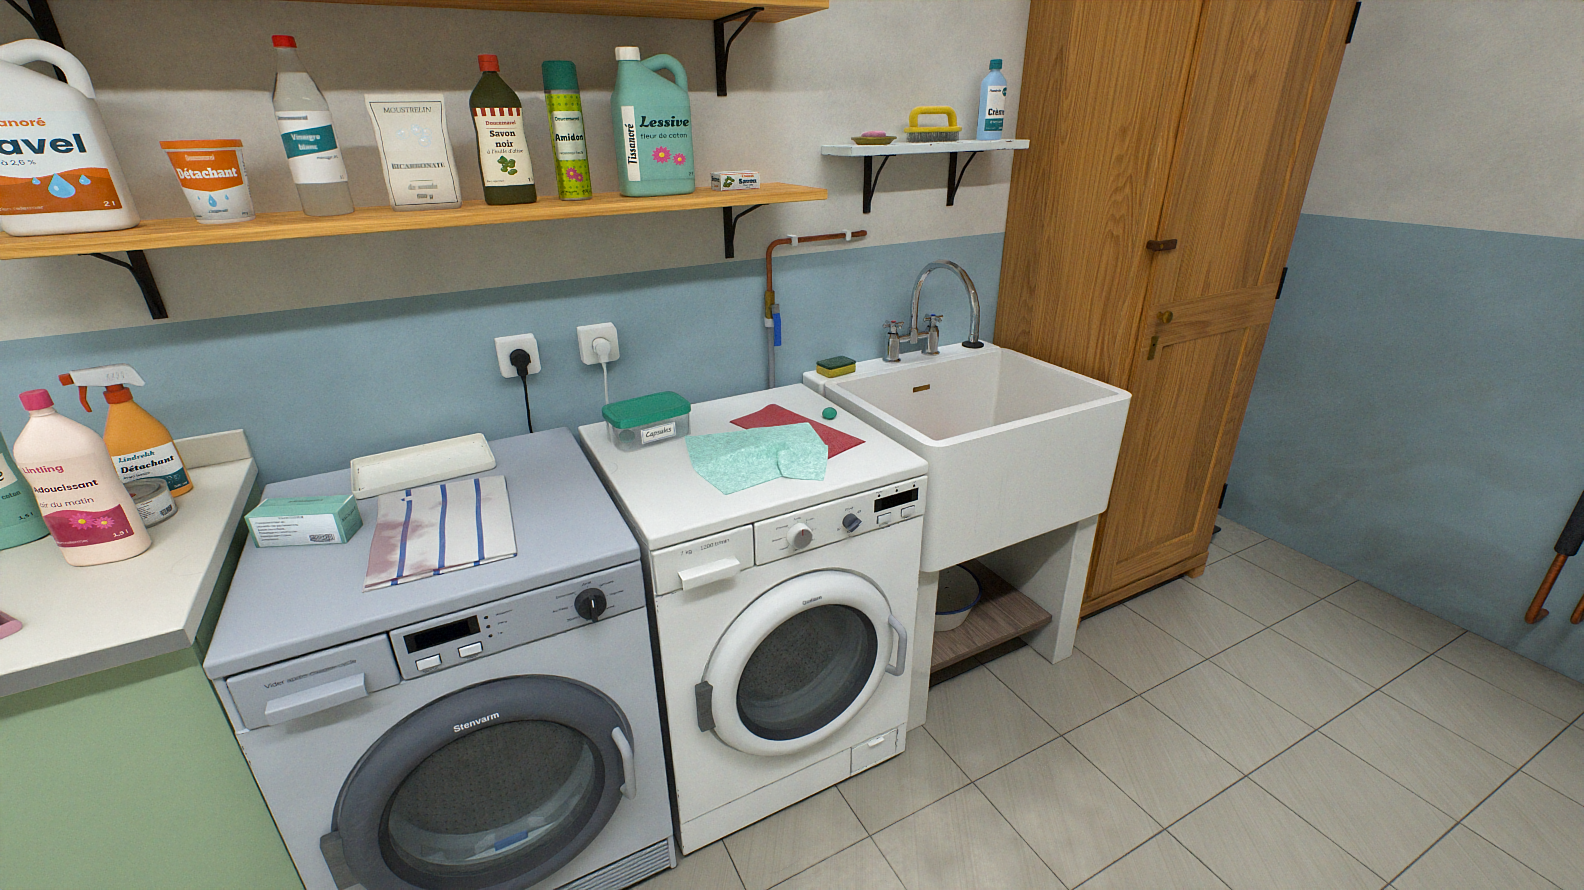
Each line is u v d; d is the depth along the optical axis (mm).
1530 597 2044
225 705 968
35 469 987
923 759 1787
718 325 1781
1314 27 1692
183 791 1036
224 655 945
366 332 1425
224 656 944
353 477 1392
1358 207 2223
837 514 1375
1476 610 2163
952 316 2128
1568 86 1779
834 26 1642
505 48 1361
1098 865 1528
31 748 926
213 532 1141
